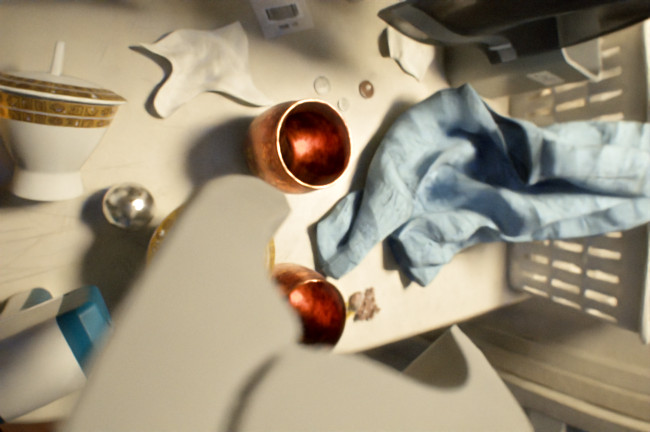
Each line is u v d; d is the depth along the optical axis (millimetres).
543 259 645
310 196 413
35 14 249
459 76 530
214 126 345
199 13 331
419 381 99
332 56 425
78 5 269
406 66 489
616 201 427
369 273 471
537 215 428
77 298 178
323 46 416
